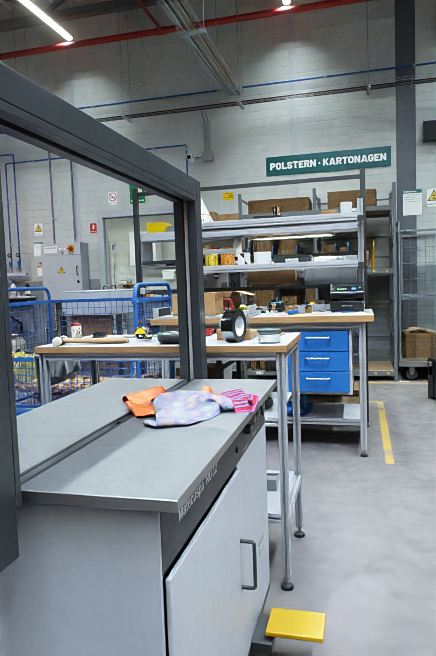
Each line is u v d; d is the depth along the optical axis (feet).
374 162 21.806
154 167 4.915
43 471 3.261
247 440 5.099
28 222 25.902
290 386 11.739
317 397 14.830
